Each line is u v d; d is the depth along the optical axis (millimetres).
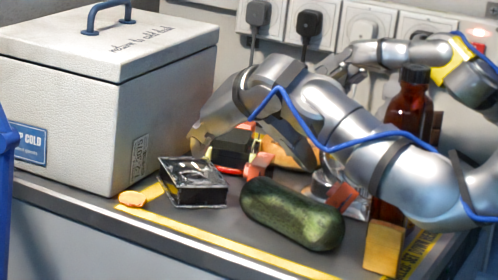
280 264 1006
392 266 990
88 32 1224
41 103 1173
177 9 1635
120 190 1161
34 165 1197
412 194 857
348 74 1295
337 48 1436
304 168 1035
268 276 994
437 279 1085
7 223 1060
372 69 1247
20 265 1212
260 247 1045
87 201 1135
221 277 1034
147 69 1161
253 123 1342
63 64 1144
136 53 1145
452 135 1391
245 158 1233
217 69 1608
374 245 997
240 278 1015
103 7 1237
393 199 869
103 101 1119
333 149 904
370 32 1374
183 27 1304
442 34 1170
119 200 1129
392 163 872
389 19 1379
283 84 938
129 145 1159
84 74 1130
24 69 1179
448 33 1168
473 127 1371
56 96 1158
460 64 1144
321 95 927
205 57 1309
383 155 874
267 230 1090
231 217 1118
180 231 1069
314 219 1028
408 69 1037
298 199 1061
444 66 1160
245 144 1232
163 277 1080
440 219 850
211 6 1595
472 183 843
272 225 1076
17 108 1197
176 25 1313
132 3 1673
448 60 1155
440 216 851
